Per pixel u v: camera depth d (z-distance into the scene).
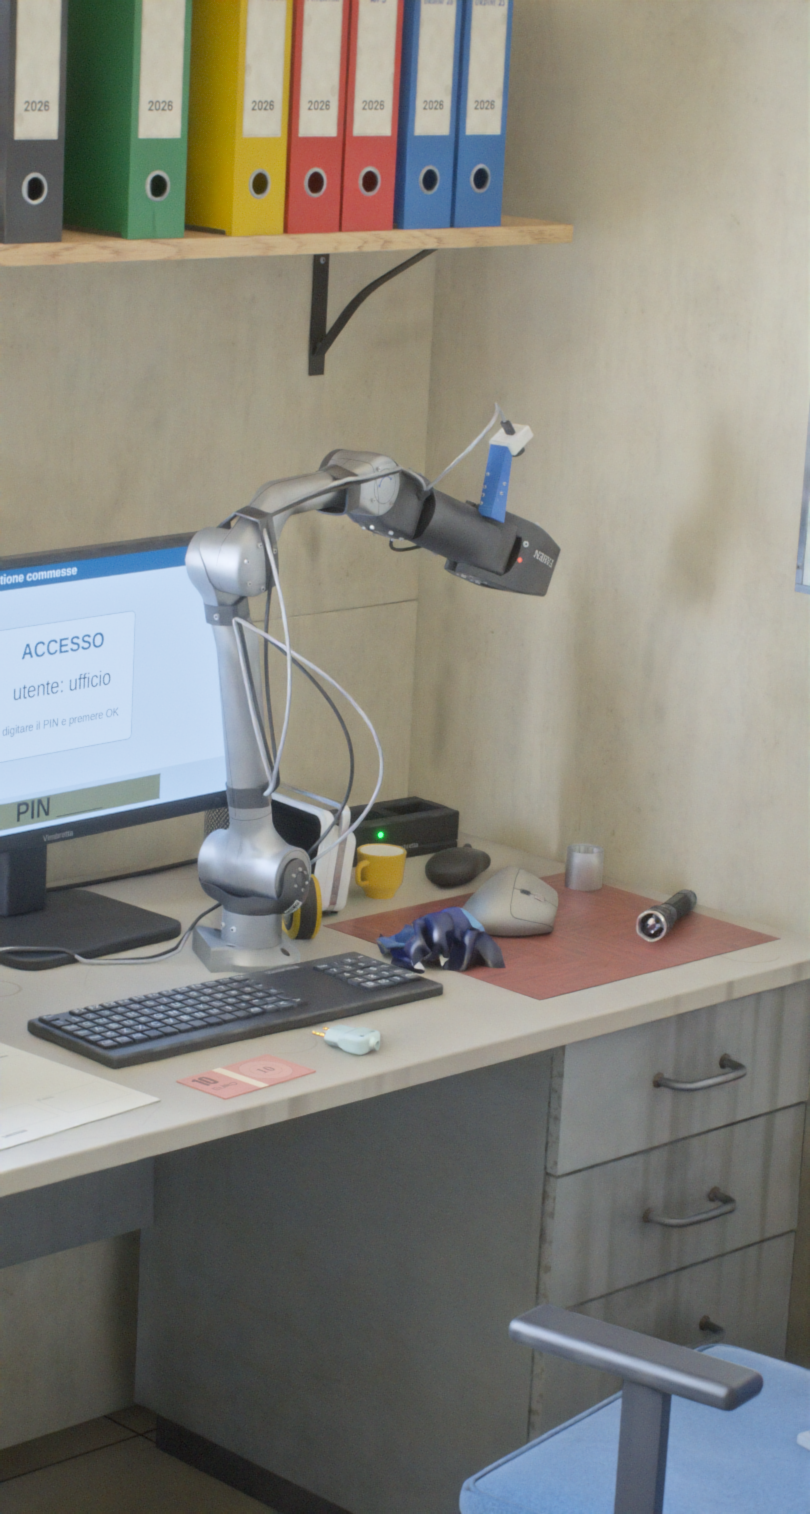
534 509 4.318
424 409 4.420
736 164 4.016
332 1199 3.988
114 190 3.649
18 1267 4.244
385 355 4.352
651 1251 3.866
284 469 4.274
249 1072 3.435
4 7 3.480
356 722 4.453
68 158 3.699
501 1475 3.236
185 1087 3.389
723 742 4.148
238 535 3.621
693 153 4.059
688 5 4.035
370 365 4.338
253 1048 3.514
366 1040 3.505
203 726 3.965
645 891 4.155
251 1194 4.090
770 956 3.919
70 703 3.806
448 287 4.372
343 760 4.451
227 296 4.151
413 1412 3.939
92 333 4.019
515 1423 3.819
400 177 3.907
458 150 3.950
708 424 4.098
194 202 3.773
